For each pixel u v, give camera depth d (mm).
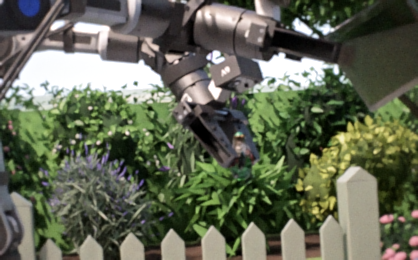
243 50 1111
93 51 1382
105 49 1374
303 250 2803
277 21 1121
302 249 2803
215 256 2767
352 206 2804
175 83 1341
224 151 1285
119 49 1371
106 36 1371
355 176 2809
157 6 1109
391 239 4154
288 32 1048
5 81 900
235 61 1281
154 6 1106
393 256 4031
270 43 1055
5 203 1399
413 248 4104
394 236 4164
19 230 1424
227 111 1357
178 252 2753
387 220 4177
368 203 2811
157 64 1386
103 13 1062
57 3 962
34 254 2677
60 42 1383
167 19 1120
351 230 2801
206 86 1329
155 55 1366
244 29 1102
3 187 1404
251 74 1300
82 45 1380
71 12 1024
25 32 961
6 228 1358
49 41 1384
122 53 1374
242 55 1122
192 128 1287
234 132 1337
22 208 2674
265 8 1109
